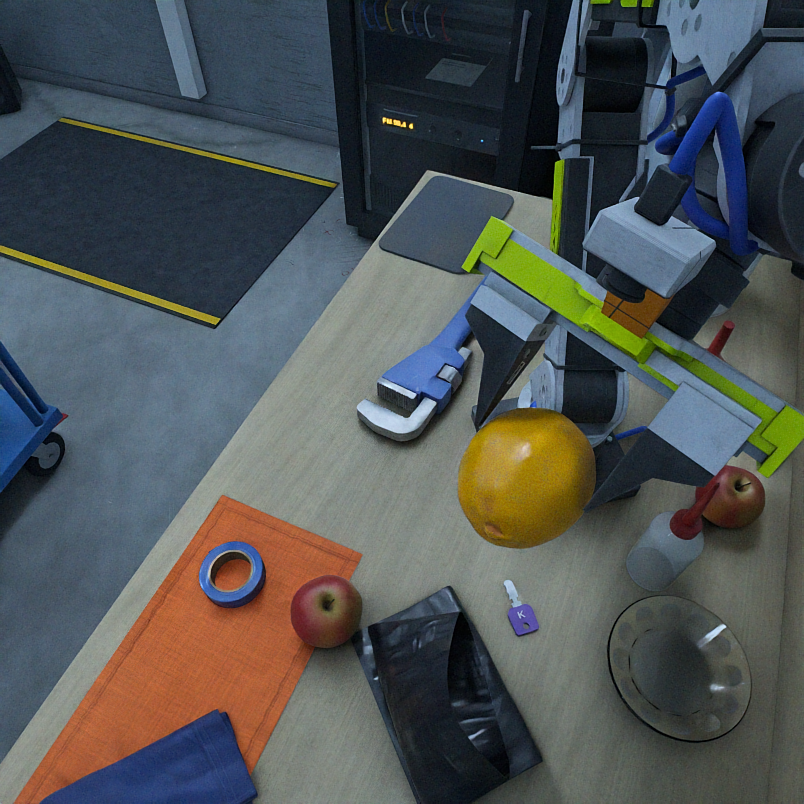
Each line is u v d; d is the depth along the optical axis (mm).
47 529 1577
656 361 291
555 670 537
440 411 702
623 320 280
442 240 893
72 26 2773
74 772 487
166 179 2537
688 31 260
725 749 496
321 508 636
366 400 691
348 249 2254
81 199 2460
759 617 562
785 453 275
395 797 479
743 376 282
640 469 304
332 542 611
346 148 1966
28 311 2072
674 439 289
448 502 639
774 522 621
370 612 570
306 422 702
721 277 269
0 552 1538
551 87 1812
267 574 591
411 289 836
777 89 225
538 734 505
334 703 522
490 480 325
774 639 549
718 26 234
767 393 278
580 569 593
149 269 2190
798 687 487
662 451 295
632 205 221
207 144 2710
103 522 1589
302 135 2708
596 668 537
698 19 251
